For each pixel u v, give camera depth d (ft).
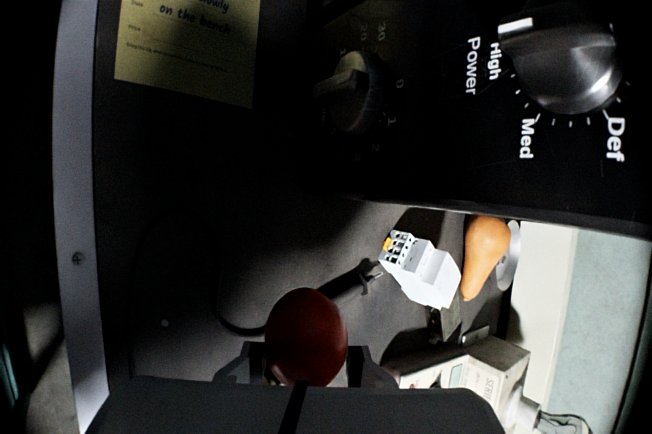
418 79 0.497
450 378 1.379
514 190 0.382
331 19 0.684
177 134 0.686
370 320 1.173
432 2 0.463
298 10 0.823
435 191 0.482
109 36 0.572
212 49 0.702
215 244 0.775
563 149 0.330
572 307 1.758
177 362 0.752
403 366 1.187
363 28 0.595
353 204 1.041
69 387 2.903
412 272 1.043
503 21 0.304
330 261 1.013
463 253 1.541
